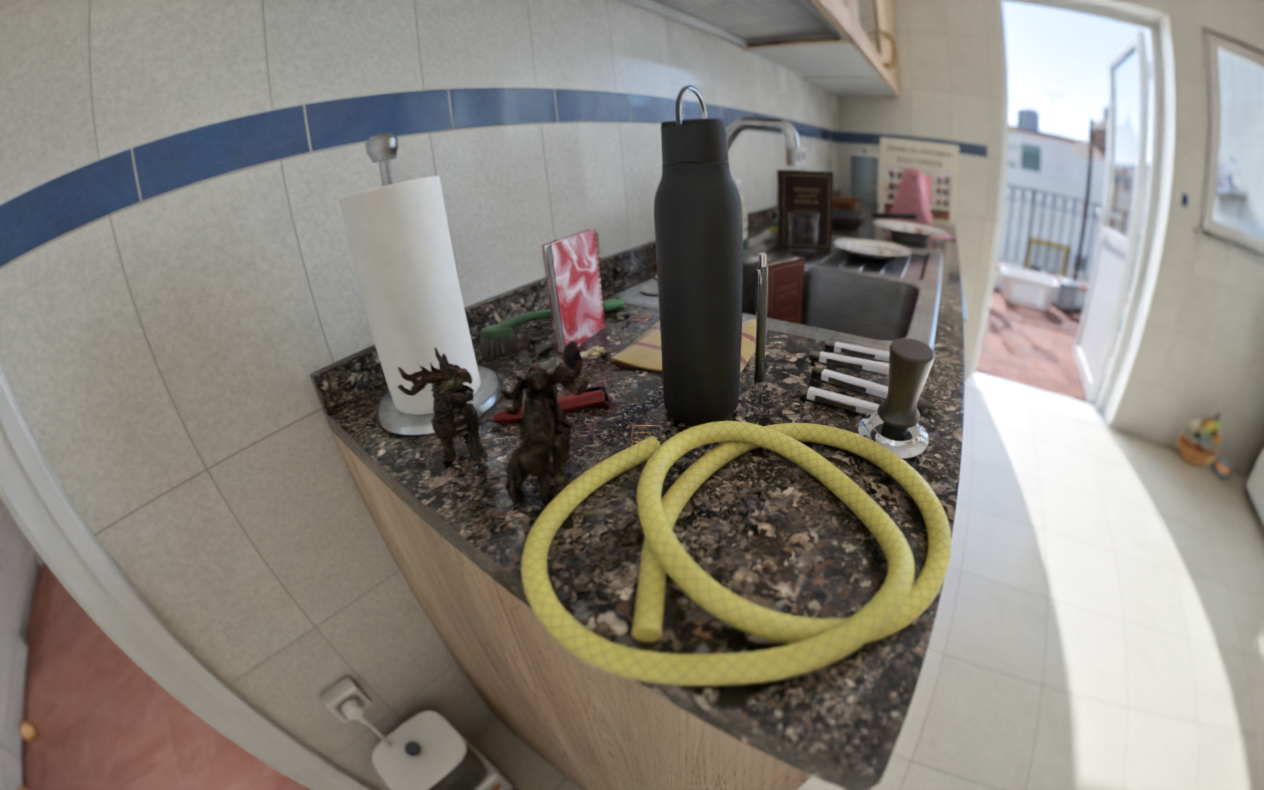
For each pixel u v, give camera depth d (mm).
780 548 269
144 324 315
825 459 317
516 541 299
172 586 363
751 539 280
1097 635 705
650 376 498
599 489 342
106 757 519
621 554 282
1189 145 718
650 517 267
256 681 458
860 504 274
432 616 647
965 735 660
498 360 576
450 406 354
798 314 890
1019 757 547
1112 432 1420
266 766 704
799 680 188
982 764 578
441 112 519
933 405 374
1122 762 369
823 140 1769
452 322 428
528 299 703
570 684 317
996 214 1592
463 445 410
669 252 337
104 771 476
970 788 541
